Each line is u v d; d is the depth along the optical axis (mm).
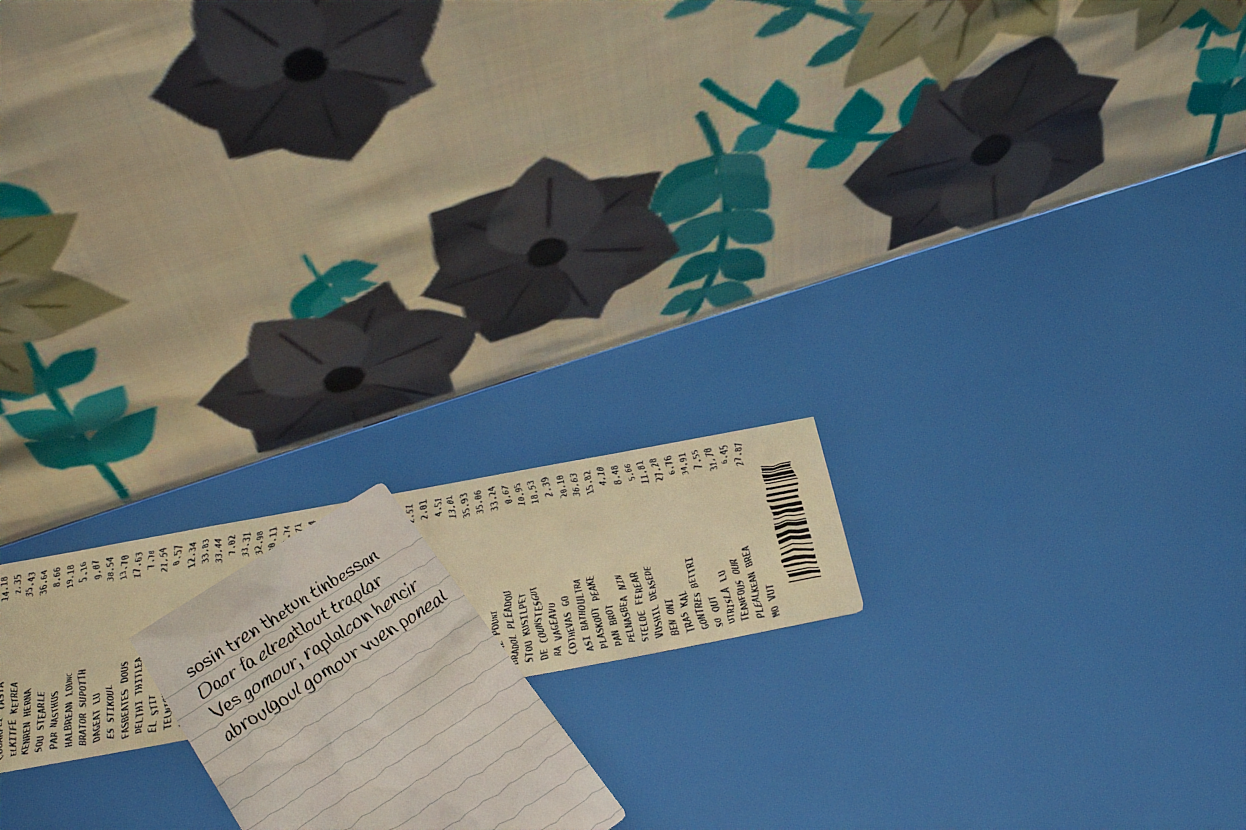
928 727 423
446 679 431
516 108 394
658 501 460
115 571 450
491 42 374
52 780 418
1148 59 470
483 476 465
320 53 357
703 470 465
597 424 474
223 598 444
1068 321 491
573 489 462
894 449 468
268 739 423
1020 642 436
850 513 457
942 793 414
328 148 382
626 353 487
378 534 454
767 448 468
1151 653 433
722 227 462
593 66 392
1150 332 489
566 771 418
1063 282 499
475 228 424
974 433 471
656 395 479
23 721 426
